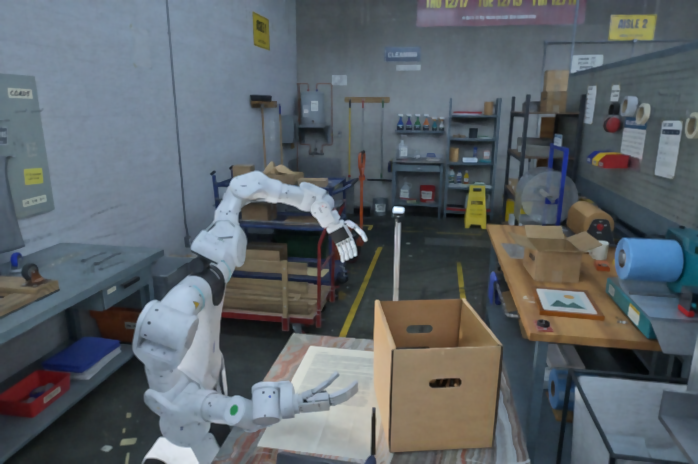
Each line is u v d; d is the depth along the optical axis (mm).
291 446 1446
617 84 3185
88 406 2819
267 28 6432
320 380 1794
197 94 4666
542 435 2225
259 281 3456
